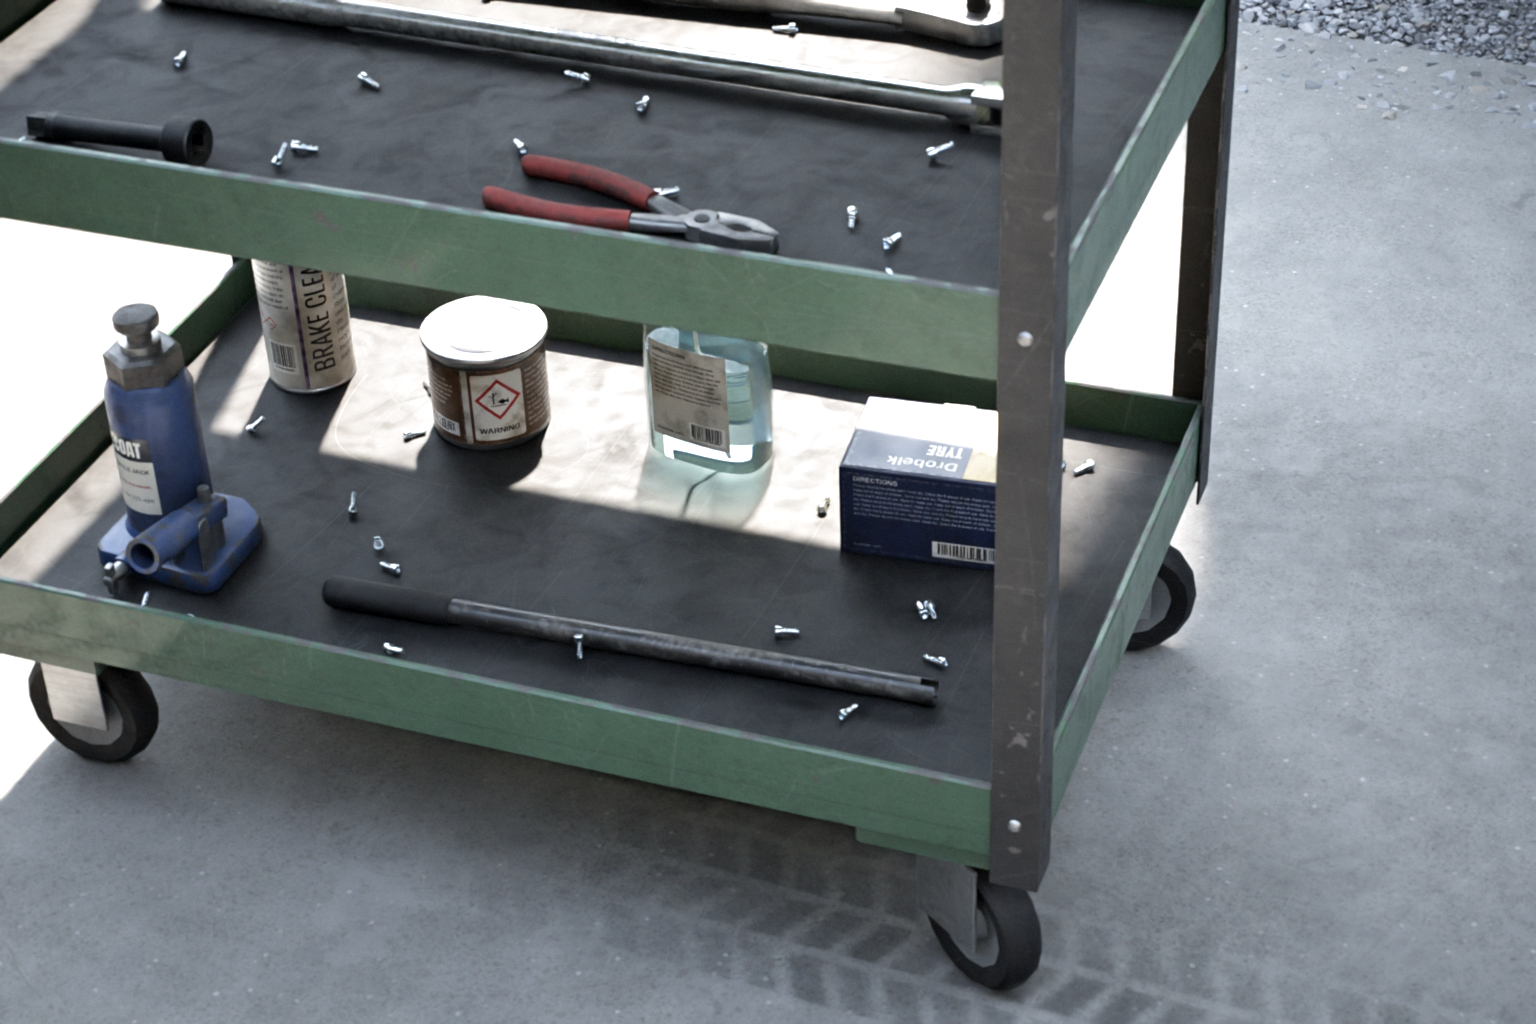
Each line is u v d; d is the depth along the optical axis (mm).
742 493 2004
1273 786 1970
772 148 1704
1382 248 2575
